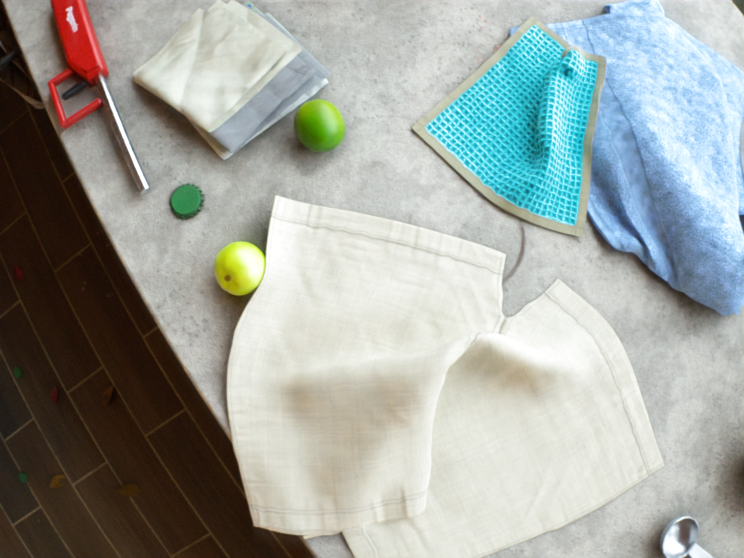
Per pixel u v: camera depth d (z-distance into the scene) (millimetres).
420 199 489
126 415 1334
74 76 500
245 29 490
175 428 1333
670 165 444
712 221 436
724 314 454
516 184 478
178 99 470
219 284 452
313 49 506
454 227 486
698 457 463
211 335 471
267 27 493
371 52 506
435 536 451
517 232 487
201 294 475
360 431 438
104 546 1286
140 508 1303
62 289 1371
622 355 472
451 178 492
